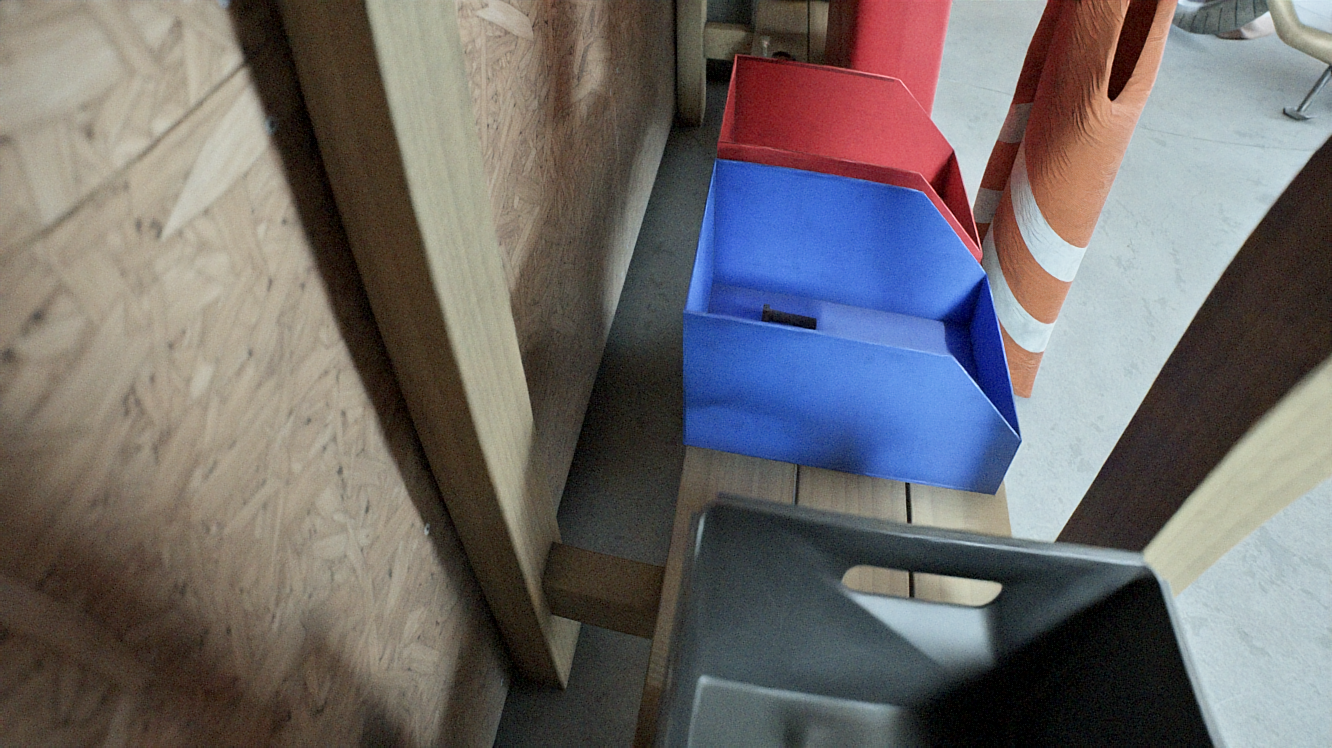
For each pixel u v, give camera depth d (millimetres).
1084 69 633
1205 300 309
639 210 1174
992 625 369
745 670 477
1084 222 720
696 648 438
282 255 291
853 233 692
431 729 503
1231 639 680
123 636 207
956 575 342
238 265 260
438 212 333
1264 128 1522
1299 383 247
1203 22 1817
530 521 541
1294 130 1509
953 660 407
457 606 547
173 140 213
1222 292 296
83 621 192
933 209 647
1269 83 1709
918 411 546
